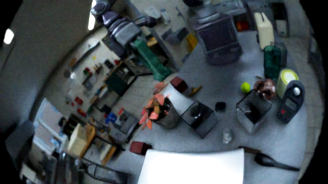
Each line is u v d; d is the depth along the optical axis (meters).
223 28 0.341
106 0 0.149
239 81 0.329
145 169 0.242
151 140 0.409
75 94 2.845
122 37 0.160
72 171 1.449
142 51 0.174
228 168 0.135
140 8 1.416
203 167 0.170
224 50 0.421
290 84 0.087
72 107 2.774
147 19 0.214
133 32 0.164
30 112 1.393
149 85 2.899
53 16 0.669
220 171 0.141
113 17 0.161
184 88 0.499
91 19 1.979
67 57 2.488
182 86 0.490
